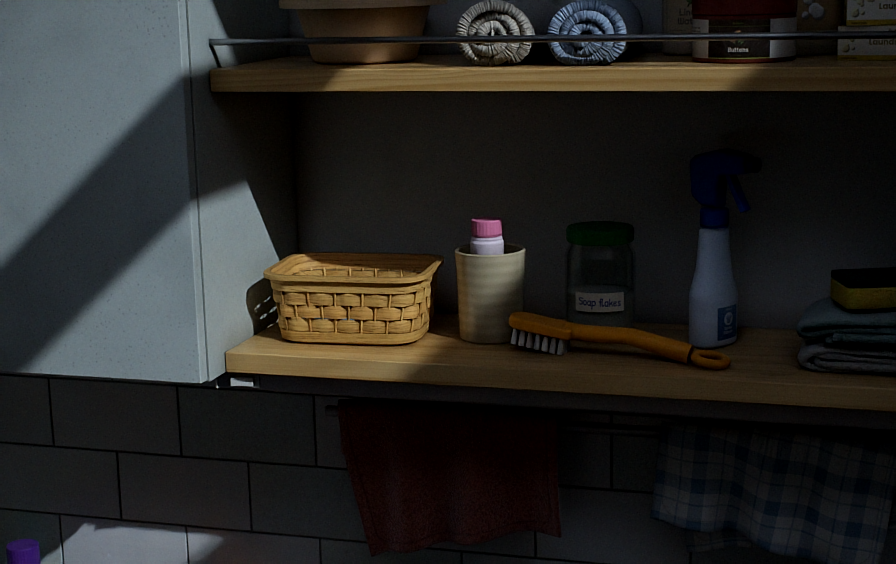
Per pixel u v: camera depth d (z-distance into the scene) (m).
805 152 1.784
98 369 1.774
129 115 1.696
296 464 2.056
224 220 1.778
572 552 1.959
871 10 1.574
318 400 2.024
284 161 1.941
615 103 1.839
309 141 1.966
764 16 1.585
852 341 1.615
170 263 1.718
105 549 2.172
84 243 1.746
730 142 1.808
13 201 1.763
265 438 2.059
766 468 1.773
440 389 1.736
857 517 1.753
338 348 1.790
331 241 1.985
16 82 1.730
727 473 1.807
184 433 2.095
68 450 2.156
